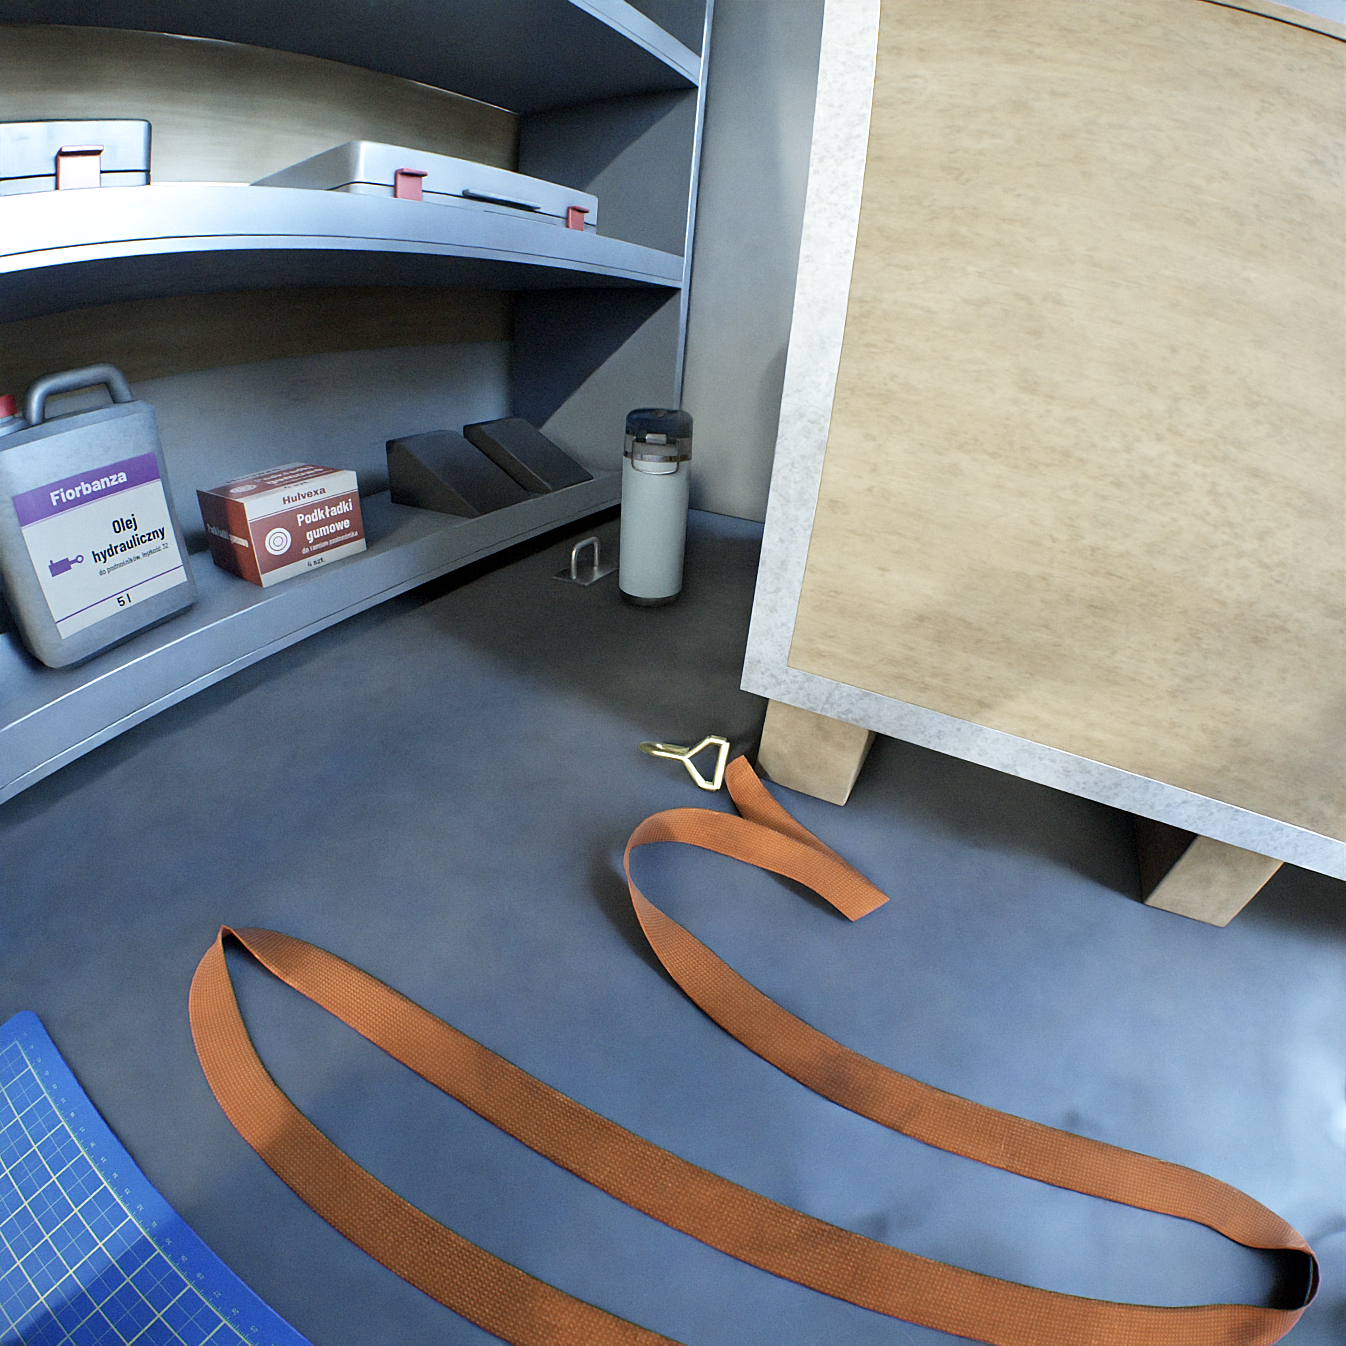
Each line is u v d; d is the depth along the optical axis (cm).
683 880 41.7
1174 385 24.6
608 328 101.6
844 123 24.9
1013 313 26.9
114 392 44.0
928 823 47.8
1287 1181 19.2
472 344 105.5
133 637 51.1
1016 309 26.7
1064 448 29.2
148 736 48.6
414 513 87.6
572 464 105.3
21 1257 11.8
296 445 82.6
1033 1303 17.2
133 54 32.2
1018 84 19.9
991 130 22.0
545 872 41.3
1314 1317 11.4
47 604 40.7
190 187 28.6
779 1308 18.5
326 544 68.0
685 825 44.4
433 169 49.5
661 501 69.9
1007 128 21.6
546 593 80.8
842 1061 30.2
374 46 50.6
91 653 46.1
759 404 103.5
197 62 39.2
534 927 37.3
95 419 40.0
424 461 85.0
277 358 73.6
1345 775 27.7
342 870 39.2
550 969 34.7
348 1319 15.8
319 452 86.8
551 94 75.2
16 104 25.4
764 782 51.3
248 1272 16.4
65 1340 9.4
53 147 20.3
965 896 41.2
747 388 102.9
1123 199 21.0
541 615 75.2
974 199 24.6
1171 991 32.9
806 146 76.2
